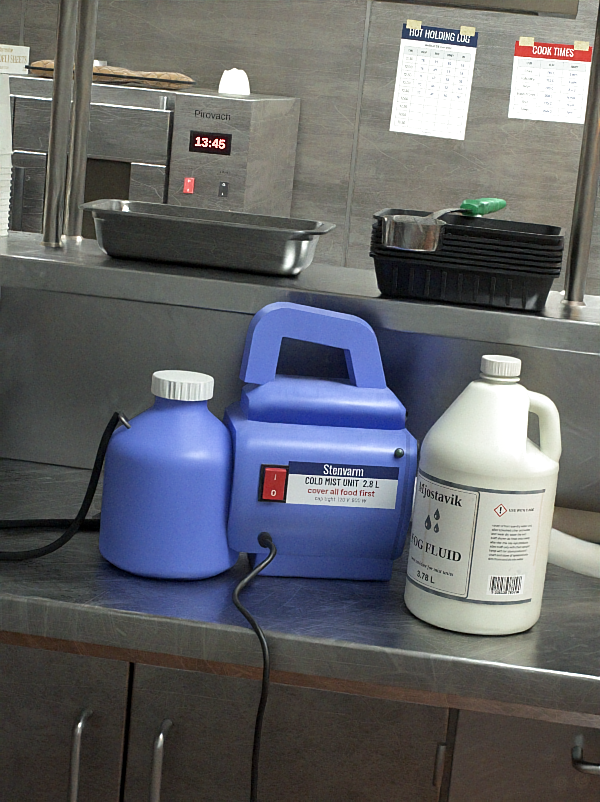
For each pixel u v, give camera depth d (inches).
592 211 85.02
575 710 70.30
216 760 75.76
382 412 78.06
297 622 73.14
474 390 73.57
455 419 73.37
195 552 76.52
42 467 95.42
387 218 79.60
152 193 158.51
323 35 185.88
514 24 182.76
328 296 81.69
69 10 86.86
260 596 76.21
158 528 76.02
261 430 76.18
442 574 73.34
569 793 73.71
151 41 188.70
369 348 78.64
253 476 76.07
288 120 178.54
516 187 185.84
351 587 78.84
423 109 185.73
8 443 96.38
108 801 76.87
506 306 81.31
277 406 77.24
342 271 90.51
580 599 80.42
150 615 72.34
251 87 188.03
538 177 185.30
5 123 90.22
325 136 187.83
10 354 95.41
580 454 91.79
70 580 75.83
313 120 187.70
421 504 74.21
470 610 73.14
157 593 75.21
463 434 72.68
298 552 78.16
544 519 73.56
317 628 72.61
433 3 88.81
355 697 74.28
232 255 85.18
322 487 76.65
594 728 73.02
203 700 75.33
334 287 83.57
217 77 188.37
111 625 72.58
